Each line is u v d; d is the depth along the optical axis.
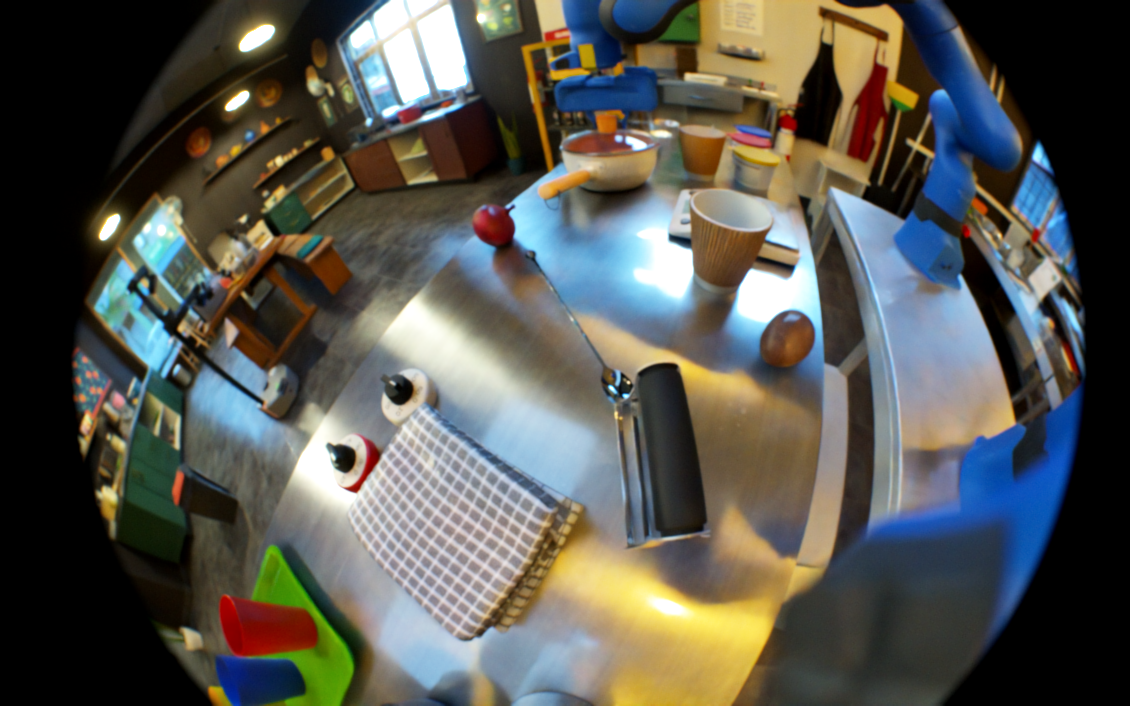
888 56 0.499
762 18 0.842
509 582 0.168
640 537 0.225
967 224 0.496
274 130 2.337
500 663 0.164
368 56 1.935
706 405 0.285
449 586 0.164
